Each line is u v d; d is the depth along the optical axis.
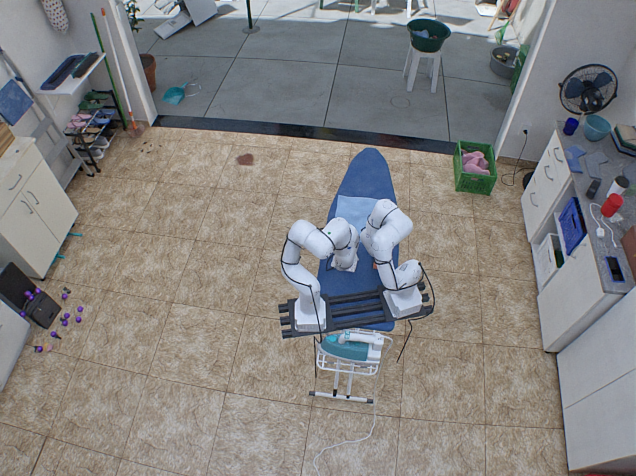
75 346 2.597
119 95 3.663
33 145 2.539
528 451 2.228
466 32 5.140
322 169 3.575
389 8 5.490
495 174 3.264
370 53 4.722
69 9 2.983
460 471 2.181
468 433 2.310
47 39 2.927
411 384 2.500
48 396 2.383
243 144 3.762
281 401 2.439
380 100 4.168
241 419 2.366
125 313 2.759
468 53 4.805
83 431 2.270
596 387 1.969
